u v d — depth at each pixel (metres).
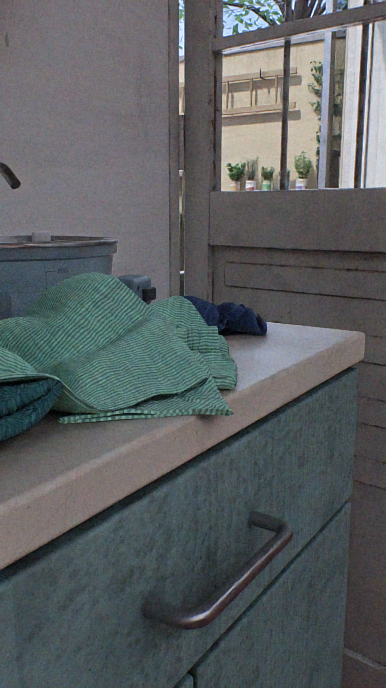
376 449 1.057
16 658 0.263
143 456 0.323
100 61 1.002
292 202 1.074
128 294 0.435
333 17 0.984
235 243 1.164
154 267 1.181
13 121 0.873
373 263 1.011
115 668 0.323
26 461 0.292
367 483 1.075
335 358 0.545
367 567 1.103
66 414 0.360
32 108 0.898
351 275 1.036
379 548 1.082
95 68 0.994
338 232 1.028
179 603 0.370
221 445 0.404
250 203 1.129
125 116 1.066
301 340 0.568
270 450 0.453
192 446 0.362
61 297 0.446
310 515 0.537
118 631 0.322
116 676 0.325
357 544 1.109
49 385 0.322
